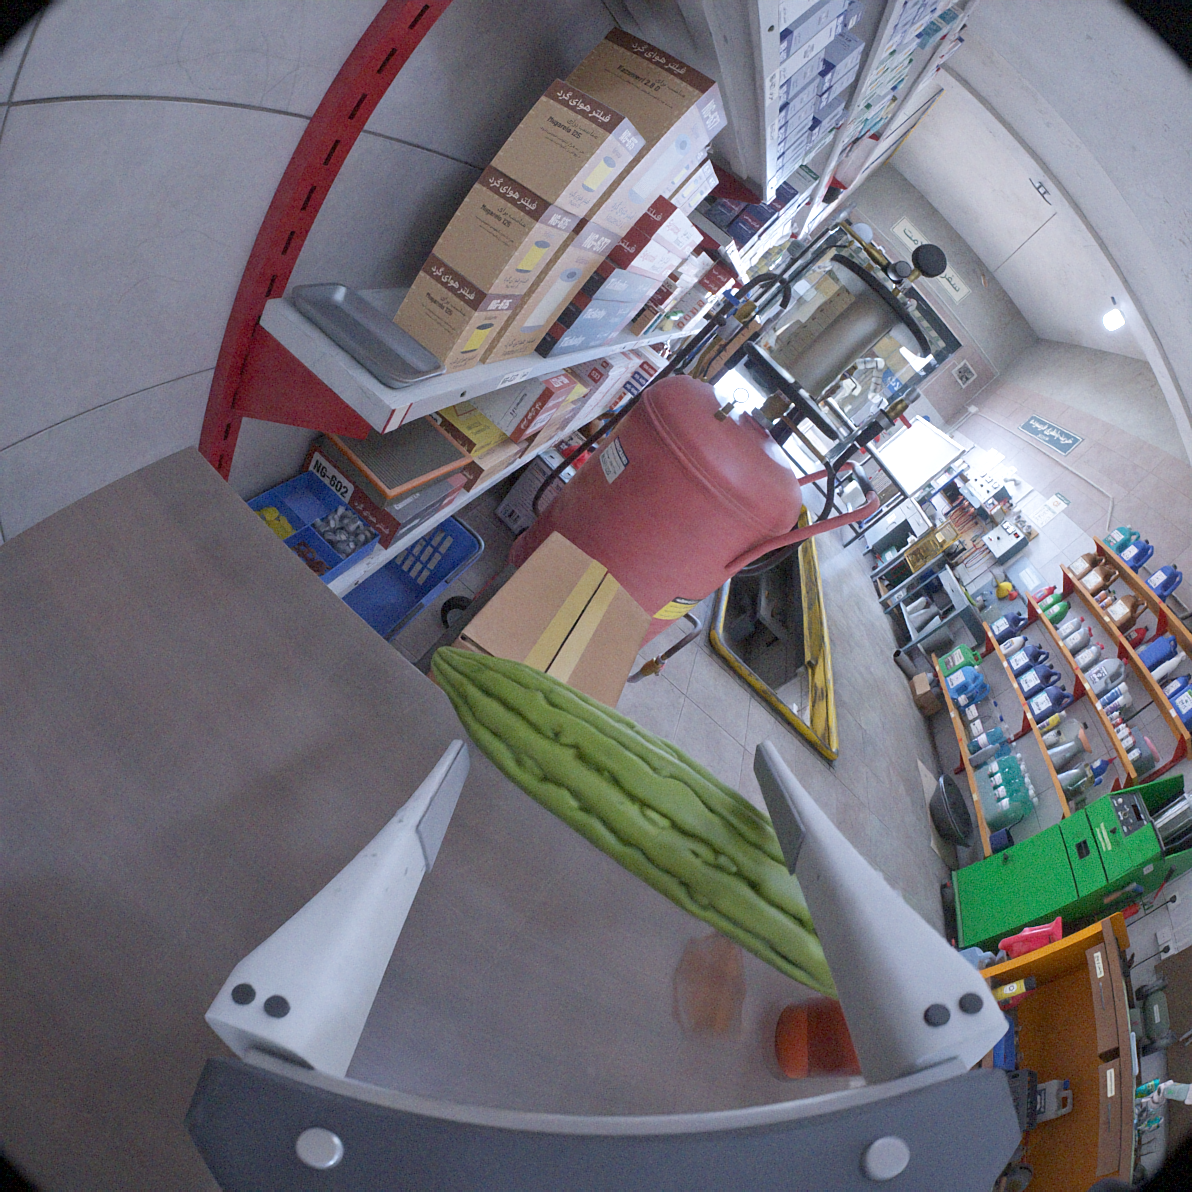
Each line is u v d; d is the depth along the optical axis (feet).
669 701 5.205
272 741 0.638
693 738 5.097
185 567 0.676
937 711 11.546
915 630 13.161
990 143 8.578
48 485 1.017
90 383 0.961
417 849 0.342
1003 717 9.438
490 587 2.469
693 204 2.533
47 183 0.406
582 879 0.820
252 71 0.610
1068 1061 3.124
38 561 0.489
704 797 0.415
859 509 2.706
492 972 0.627
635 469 3.003
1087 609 8.681
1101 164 1.682
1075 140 1.946
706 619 6.694
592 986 0.697
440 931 0.625
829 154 3.457
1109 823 4.664
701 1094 0.644
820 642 9.018
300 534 2.294
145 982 0.340
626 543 3.154
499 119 1.492
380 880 0.286
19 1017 0.189
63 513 0.548
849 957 0.230
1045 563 10.848
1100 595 7.799
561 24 1.125
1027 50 1.259
